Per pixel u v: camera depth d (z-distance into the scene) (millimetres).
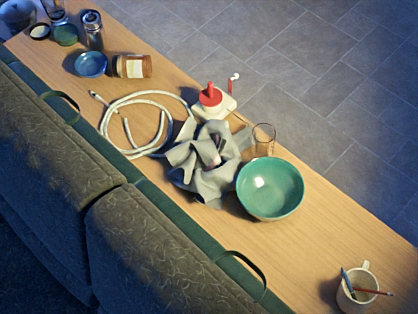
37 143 1168
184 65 2519
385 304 1233
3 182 1338
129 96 1600
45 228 1270
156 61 1686
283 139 2261
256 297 1066
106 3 2783
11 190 1319
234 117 1551
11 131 1200
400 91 2381
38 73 1677
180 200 1406
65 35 1726
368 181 2132
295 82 2434
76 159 1146
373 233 1333
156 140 1507
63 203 1111
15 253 1581
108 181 1119
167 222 1073
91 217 1072
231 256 1128
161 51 2575
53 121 1221
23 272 1546
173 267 999
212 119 1449
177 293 974
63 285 1461
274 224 1357
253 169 1396
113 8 2759
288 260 1302
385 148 2216
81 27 1786
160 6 2754
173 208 1190
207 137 1485
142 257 1013
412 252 1301
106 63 1660
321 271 1283
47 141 1171
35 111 1230
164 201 1199
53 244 1293
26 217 1347
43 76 1669
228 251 1046
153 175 1452
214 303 960
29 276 1539
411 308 1226
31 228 1379
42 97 1285
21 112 1222
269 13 2693
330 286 1262
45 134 1185
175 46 2591
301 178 1341
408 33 2578
